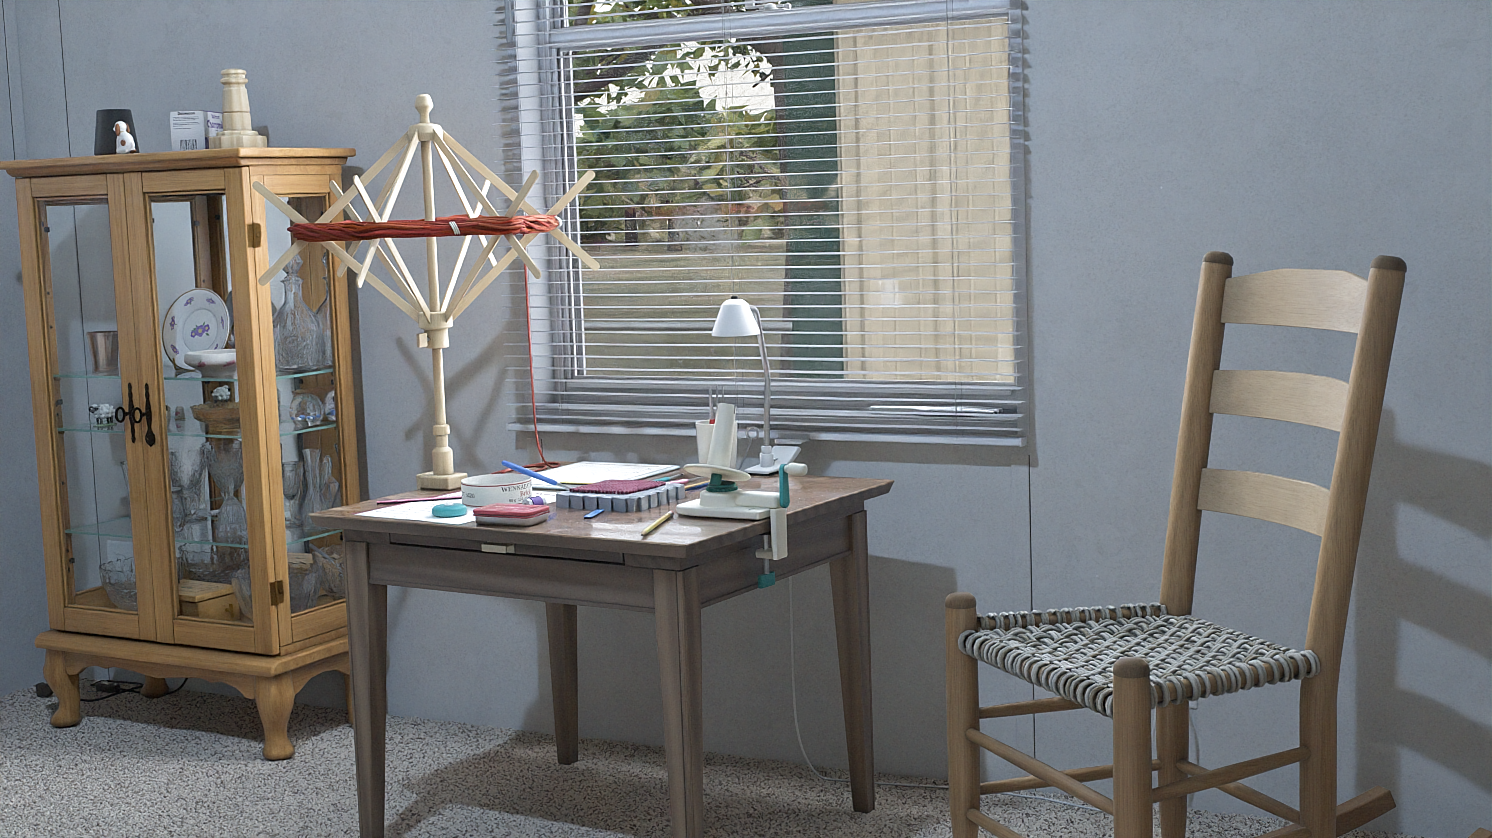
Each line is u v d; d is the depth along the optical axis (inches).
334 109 141.12
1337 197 108.90
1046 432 118.56
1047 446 118.63
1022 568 120.13
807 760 125.63
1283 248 110.62
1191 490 101.69
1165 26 112.27
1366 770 111.89
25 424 156.75
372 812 113.96
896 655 125.09
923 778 124.71
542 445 136.04
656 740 134.48
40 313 141.10
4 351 154.71
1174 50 112.19
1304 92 109.07
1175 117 112.62
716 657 131.43
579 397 137.36
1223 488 100.55
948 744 100.67
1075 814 116.80
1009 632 99.80
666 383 133.43
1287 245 110.50
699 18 129.69
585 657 136.45
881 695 125.93
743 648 130.36
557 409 135.14
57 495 142.68
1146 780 84.97
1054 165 116.35
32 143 155.70
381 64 138.68
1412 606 109.61
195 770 132.56
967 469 121.27
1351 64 107.71
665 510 108.71
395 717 144.45
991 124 117.19
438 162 137.36
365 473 143.73
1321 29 108.24
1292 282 97.83
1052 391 118.07
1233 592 114.31
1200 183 112.39
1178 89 112.35
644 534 100.55
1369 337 89.48
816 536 112.40
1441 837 110.36
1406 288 107.74
